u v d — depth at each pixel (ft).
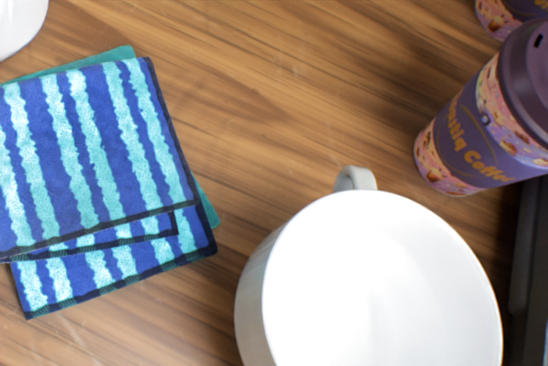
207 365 1.194
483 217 1.416
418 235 1.121
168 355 1.187
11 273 1.186
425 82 1.515
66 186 1.202
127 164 1.240
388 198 1.071
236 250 1.283
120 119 1.271
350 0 1.559
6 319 1.156
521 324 1.279
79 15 1.403
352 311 1.261
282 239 1.006
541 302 1.205
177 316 1.215
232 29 1.465
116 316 1.194
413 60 1.531
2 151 1.199
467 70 1.551
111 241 1.196
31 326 1.160
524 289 1.259
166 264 1.219
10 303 1.167
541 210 1.308
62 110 1.251
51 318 1.171
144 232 1.215
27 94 1.244
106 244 1.193
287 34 1.489
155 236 1.219
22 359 1.138
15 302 1.169
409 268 1.181
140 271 1.204
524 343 1.206
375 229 1.178
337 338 1.238
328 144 1.407
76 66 1.315
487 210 1.424
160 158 1.259
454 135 1.271
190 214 1.255
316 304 1.254
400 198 1.070
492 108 1.152
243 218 1.309
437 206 1.404
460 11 1.612
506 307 1.350
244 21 1.479
